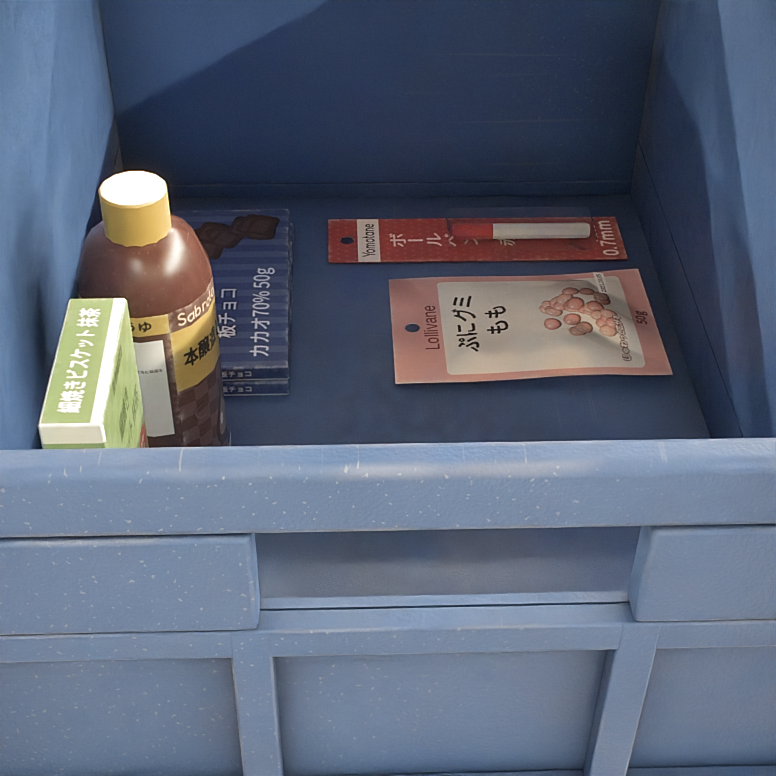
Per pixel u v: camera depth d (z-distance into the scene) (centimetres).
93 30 76.2
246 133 84.0
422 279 80.1
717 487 32.6
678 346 75.8
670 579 34.9
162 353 58.8
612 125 84.5
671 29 76.9
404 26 79.5
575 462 32.1
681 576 34.8
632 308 76.9
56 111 65.8
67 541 33.2
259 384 71.5
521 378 72.2
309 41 79.9
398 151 85.2
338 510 32.6
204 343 60.3
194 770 41.6
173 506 32.3
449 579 62.2
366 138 84.5
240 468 31.9
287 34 79.6
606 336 74.0
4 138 55.5
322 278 80.5
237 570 34.0
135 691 38.7
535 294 77.5
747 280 63.2
